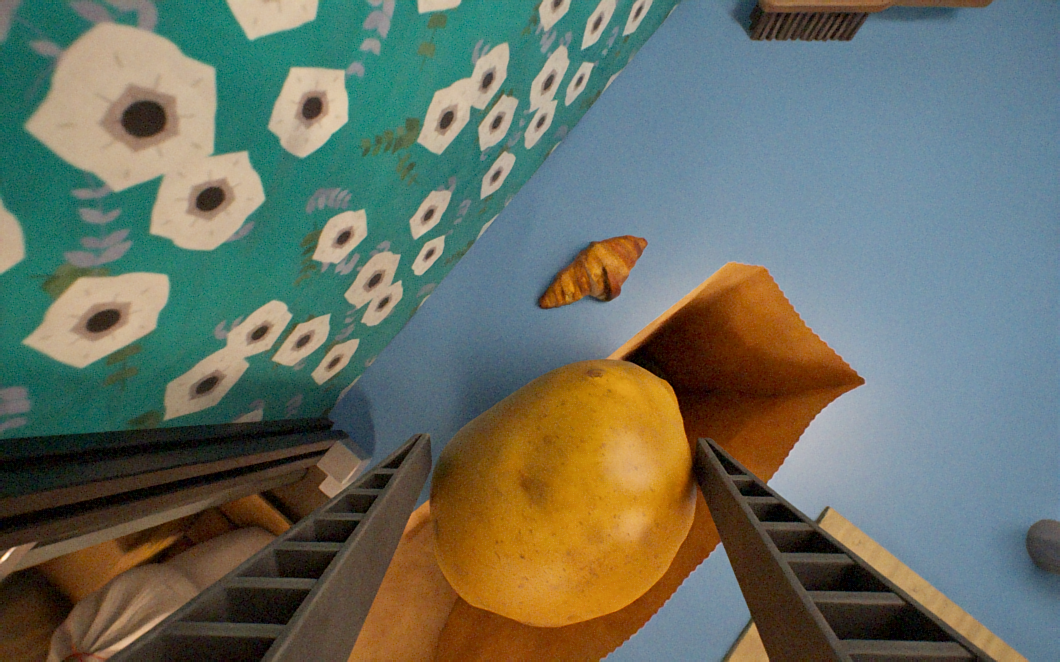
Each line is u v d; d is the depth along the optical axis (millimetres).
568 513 116
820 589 89
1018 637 573
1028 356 626
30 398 243
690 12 697
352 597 91
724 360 357
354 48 268
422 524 433
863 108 677
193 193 244
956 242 648
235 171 256
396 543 114
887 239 648
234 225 280
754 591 96
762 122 672
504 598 122
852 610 78
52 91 171
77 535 722
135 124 200
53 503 246
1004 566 585
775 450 246
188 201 244
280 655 68
